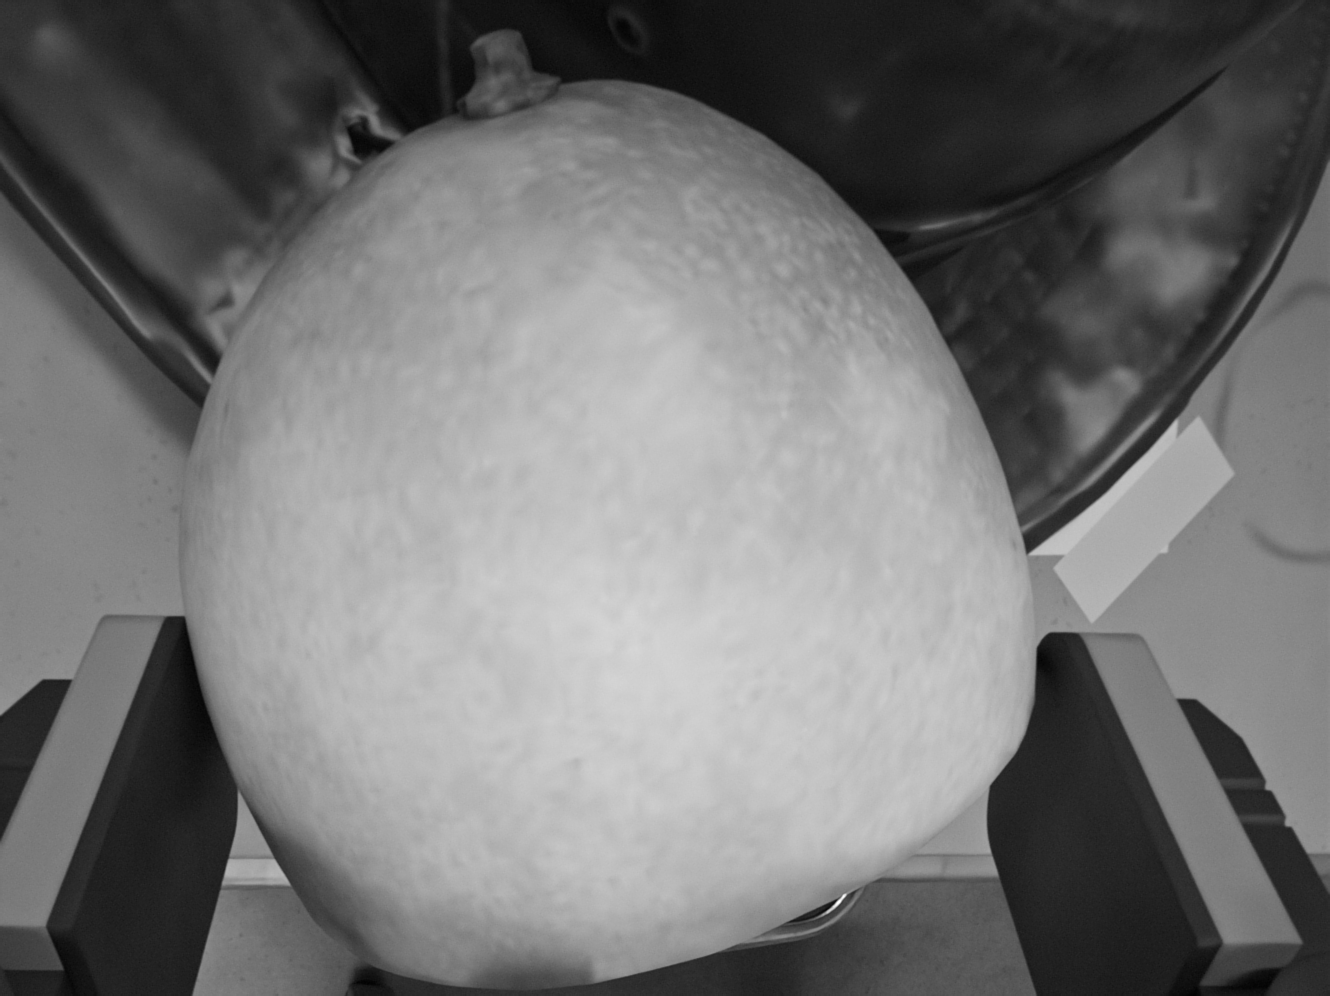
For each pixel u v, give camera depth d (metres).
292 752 0.087
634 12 0.199
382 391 0.075
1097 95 0.196
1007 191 0.225
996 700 0.091
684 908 0.085
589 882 0.083
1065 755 0.099
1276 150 0.300
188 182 0.244
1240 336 0.326
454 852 0.084
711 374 0.073
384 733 0.081
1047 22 0.181
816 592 0.077
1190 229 0.304
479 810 0.082
